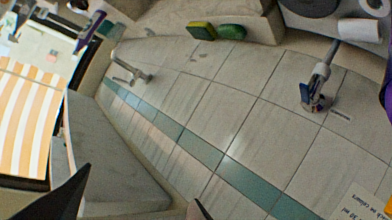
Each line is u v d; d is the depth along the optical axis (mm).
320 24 249
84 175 63
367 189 245
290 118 335
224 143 400
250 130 374
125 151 549
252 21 324
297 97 333
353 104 275
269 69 373
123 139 648
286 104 343
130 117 635
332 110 293
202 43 502
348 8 166
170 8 437
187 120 469
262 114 366
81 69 858
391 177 223
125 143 634
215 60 459
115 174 385
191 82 489
